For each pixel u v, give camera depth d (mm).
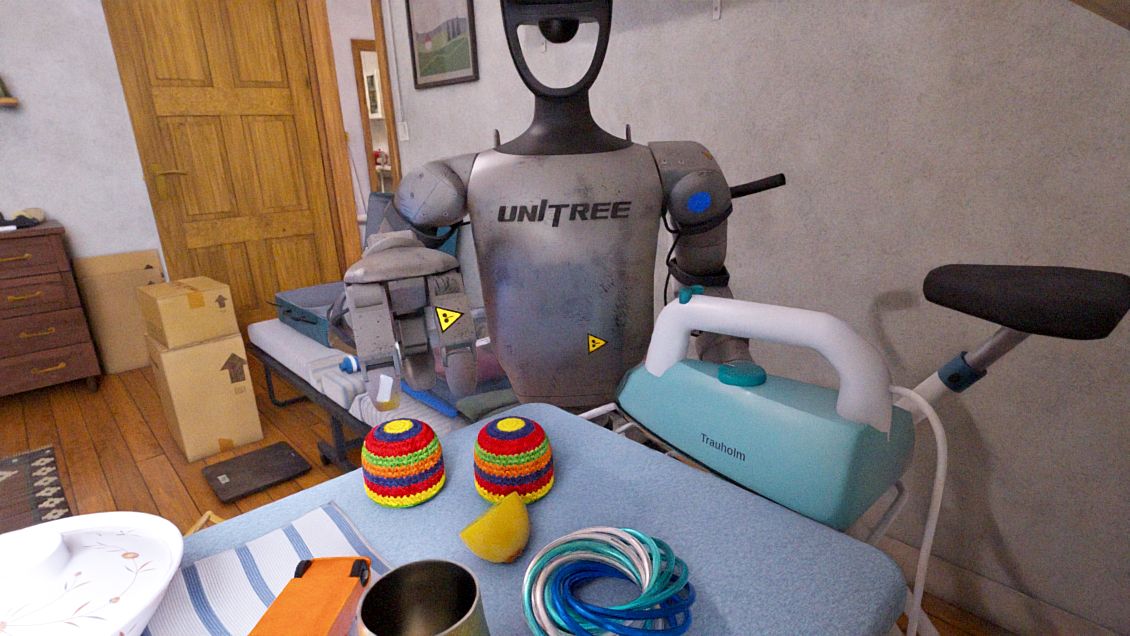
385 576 244
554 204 627
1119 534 1237
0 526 1973
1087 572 1293
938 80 1282
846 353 438
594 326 669
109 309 3280
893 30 1321
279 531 432
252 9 3287
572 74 2045
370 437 454
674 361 567
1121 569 1248
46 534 306
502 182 634
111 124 3187
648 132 1870
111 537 327
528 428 455
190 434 2314
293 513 456
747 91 1601
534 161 634
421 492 453
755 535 412
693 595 332
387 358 435
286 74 3462
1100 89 1102
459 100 2551
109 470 2302
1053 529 1321
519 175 632
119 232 3300
